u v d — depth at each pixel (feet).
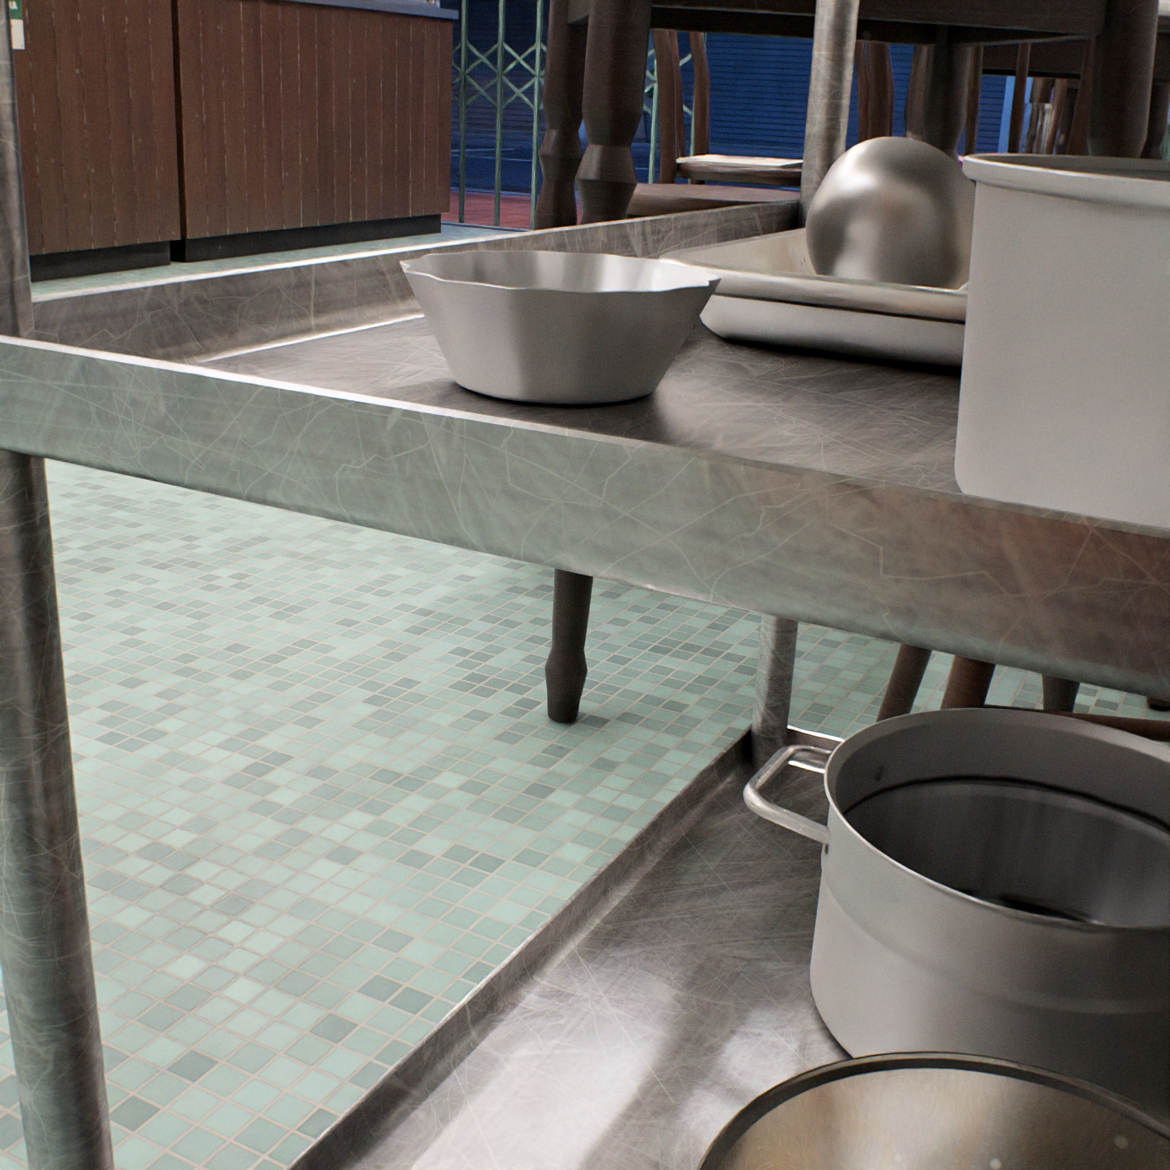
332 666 4.695
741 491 0.696
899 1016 1.908
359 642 4.905
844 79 2.429
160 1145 2.551
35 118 12.336
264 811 3.748
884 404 1.190
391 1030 2.903
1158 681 0.627
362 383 1.176
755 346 1.437
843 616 0.692
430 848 3.608
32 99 12.267
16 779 1.082
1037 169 0.750
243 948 3.153
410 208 17.633
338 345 1.339
